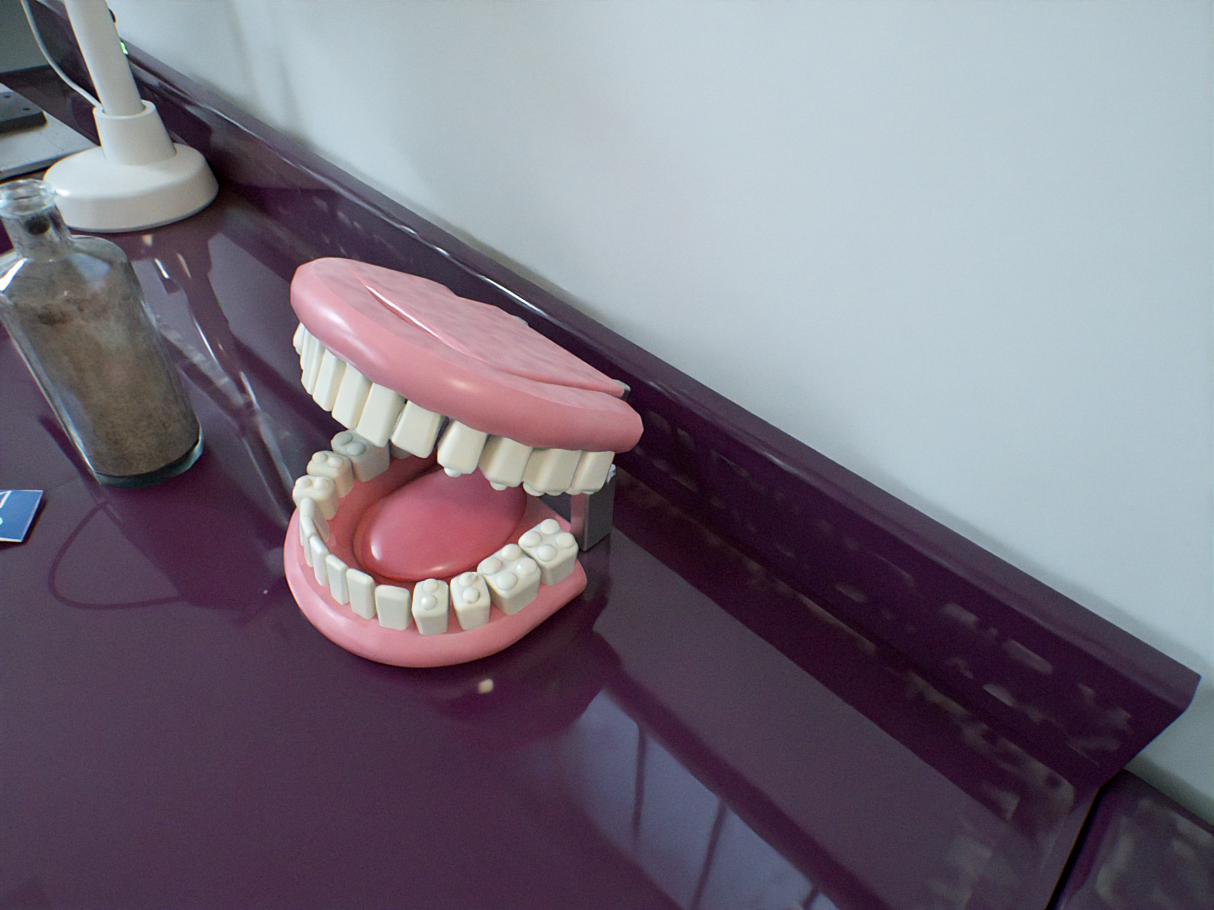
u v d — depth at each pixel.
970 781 0.329
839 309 0.346
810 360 0.371
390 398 0.284
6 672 0.335
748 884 0.293
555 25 0.382
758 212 0.351
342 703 0.334
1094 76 0.243
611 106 0.381
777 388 0.394
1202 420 0.268
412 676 0.346
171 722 0.324
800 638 0.375
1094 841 0.316
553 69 0.396
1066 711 0.323
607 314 0.459
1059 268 0.276
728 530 0.420
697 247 0.386
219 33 0.625
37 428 0.443
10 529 0.384
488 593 0.337
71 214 0.594
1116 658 0.298
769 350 0.385
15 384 0.469
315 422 0.463
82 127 0.738
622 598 0.384
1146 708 0.296
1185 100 0.231
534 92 0.413
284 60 0.576
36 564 0.376
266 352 0.509
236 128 0.605
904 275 0.317
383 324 0.277
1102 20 0.236
